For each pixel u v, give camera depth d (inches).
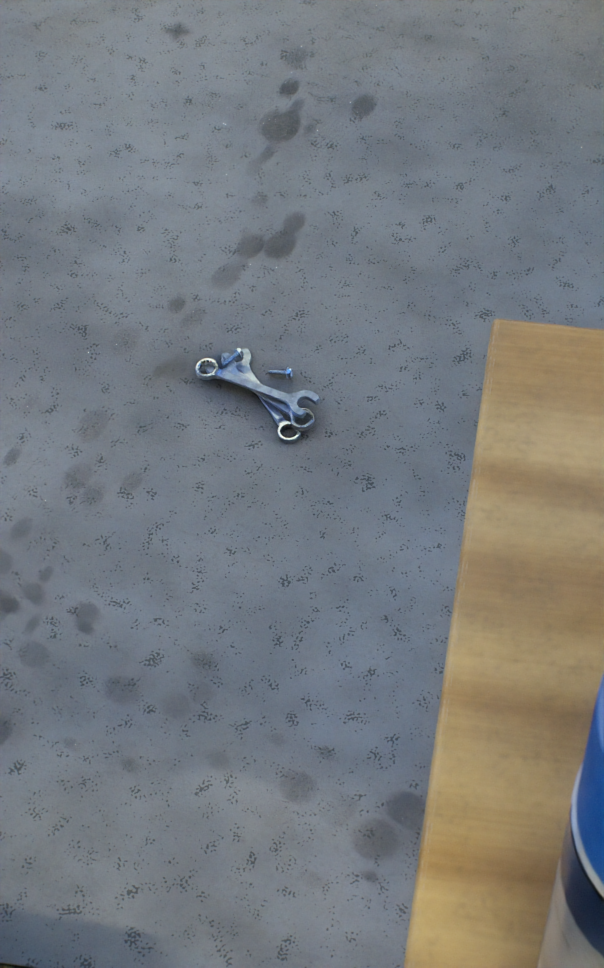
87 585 69.42
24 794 64.82
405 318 76.11
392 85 83.44
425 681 66.97
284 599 68.94
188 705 66.61
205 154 81.32
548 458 27.61
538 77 83.56
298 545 70.22
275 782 64.90
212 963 61.38
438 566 69.60
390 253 78.03
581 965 18.92
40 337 75.90
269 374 74.66
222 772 65.15
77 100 83.27
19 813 64.43
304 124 82.21
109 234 78.88
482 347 75.23
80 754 65.62
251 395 74.11
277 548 70.16
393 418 73.37
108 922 62.21
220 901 62.55
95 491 71.72
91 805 64.55
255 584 69.31
